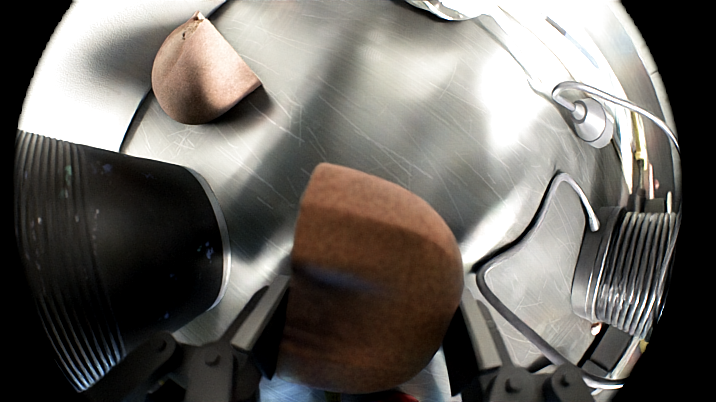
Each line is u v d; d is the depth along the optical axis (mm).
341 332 52
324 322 53
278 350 50
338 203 52
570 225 86
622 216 51
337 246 50
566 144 87
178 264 58
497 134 91
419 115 94
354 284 51
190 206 75
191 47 58
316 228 51
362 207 52
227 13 104
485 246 90
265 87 99
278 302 58
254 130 98
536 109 90
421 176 93
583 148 86
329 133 96
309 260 51
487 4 59
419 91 94
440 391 87
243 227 97
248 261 96
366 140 95
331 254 50
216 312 96
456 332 50
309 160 96
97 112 61
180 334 97
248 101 99
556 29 83
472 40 93
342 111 96
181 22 84
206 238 79
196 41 57
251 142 98
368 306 52
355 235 50
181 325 62
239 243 96
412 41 95
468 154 92
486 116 92
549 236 87
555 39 84
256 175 97
